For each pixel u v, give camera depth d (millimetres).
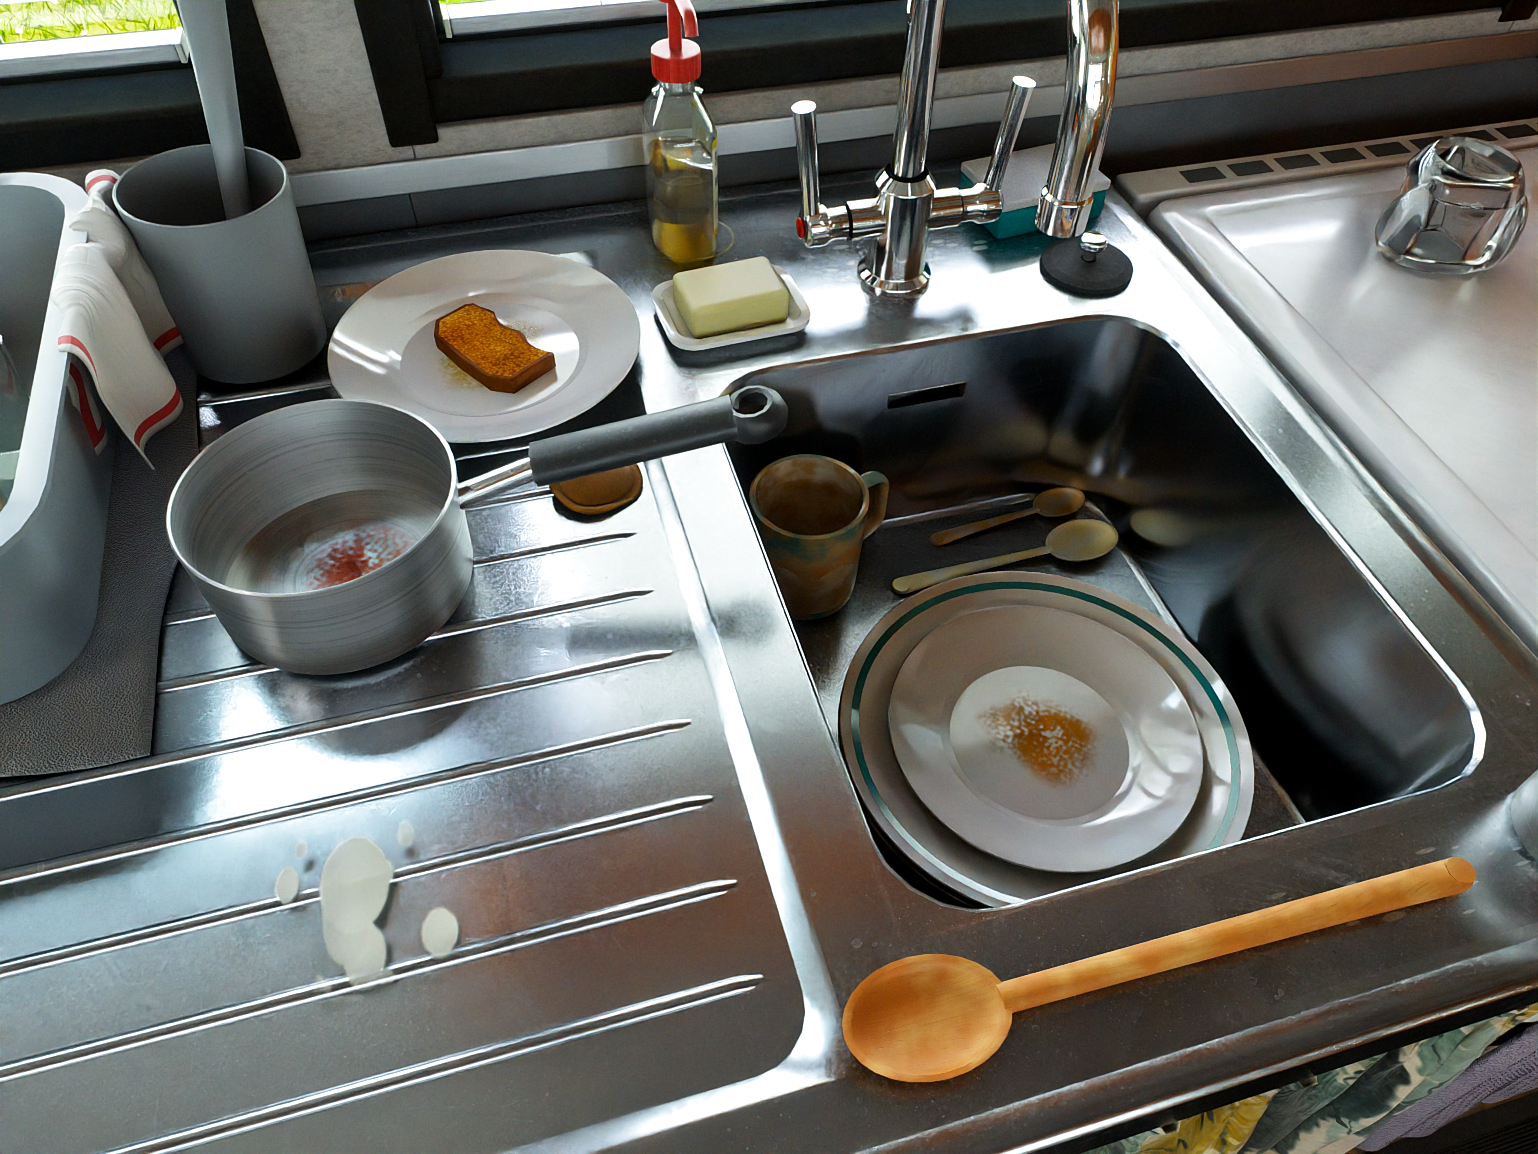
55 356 553
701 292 735
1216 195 888
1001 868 658
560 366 725
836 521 811
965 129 903
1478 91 1026
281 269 672
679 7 668
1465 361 759
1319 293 806
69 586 544
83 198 645
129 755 532
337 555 615
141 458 663
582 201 855
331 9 708
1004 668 756
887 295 787
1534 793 511
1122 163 973
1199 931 475
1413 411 723
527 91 784
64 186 653
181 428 681
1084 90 502
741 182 882
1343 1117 650
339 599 522
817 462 779
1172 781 691
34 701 551
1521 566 633
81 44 710
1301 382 751
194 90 744
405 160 793
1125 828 671
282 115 744
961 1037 451
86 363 563
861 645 750
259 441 598
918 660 743
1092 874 658
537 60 786
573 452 560
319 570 608
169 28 727
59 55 700
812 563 745
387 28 723
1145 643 765
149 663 567
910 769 688
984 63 872
